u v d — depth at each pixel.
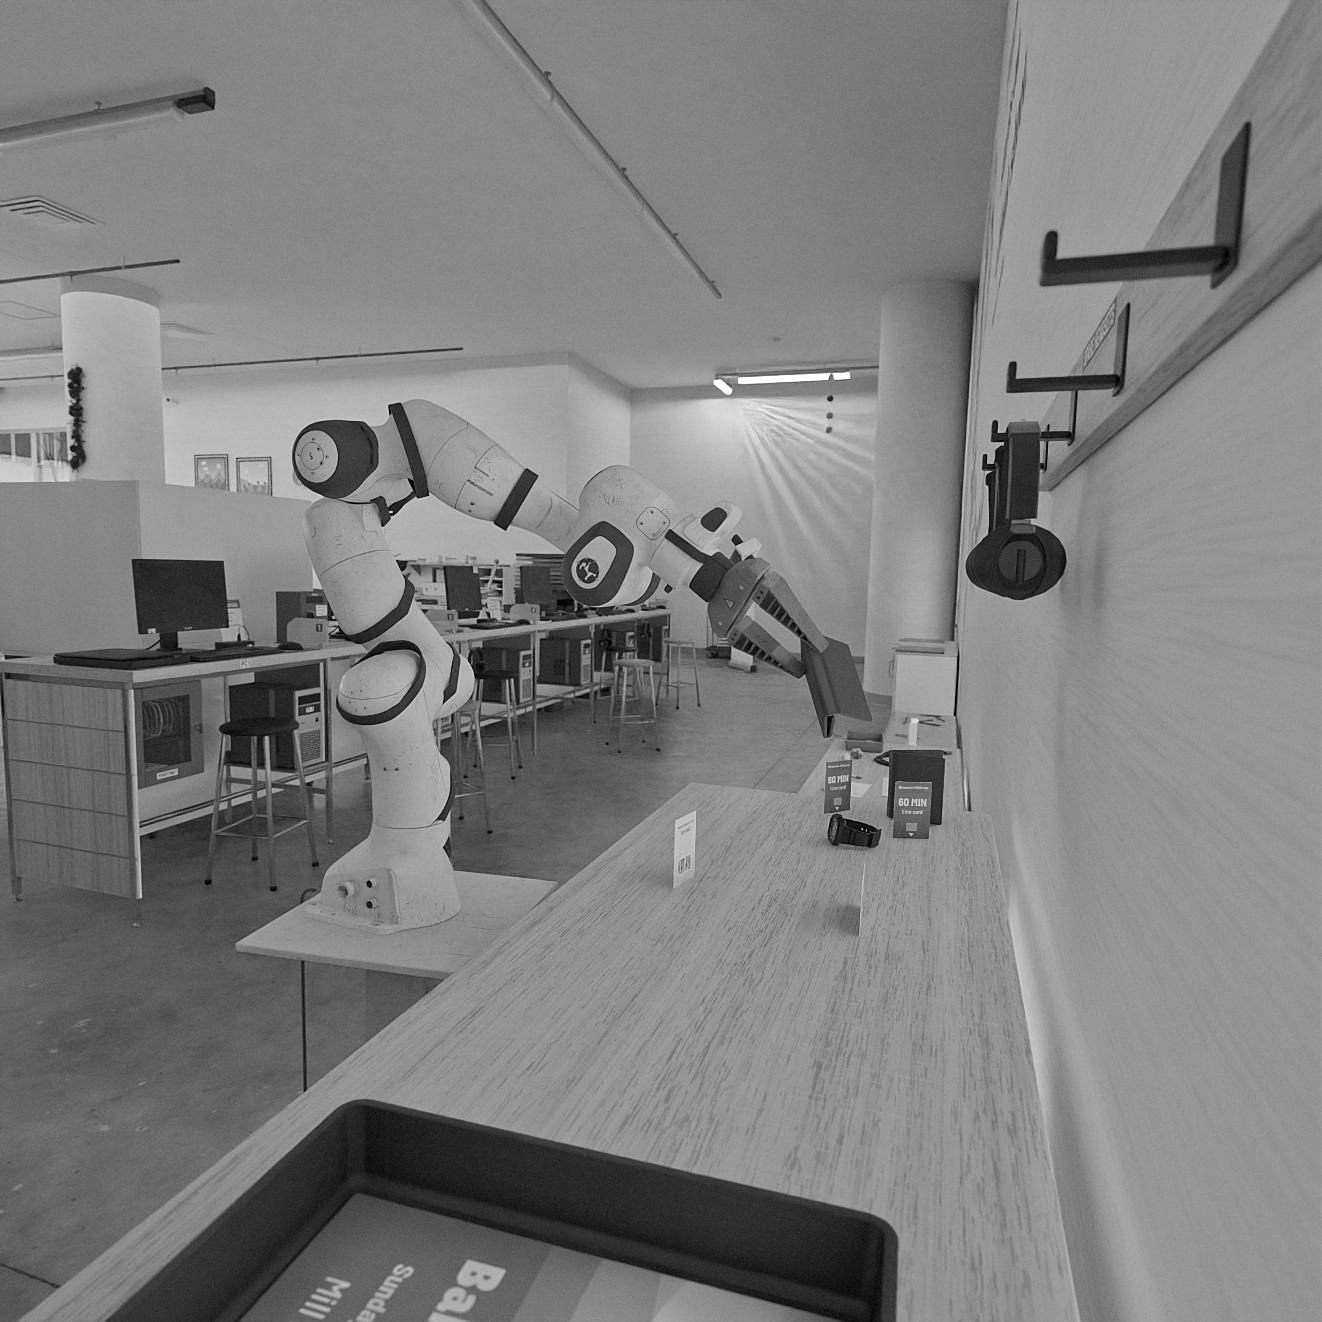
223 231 7.551
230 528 4.420
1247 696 0.364
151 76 5.146
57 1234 1.705
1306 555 0.312
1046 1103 0.862
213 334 11.019
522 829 4.401
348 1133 0.536
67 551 4.090
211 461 13.566
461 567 5.581
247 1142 0.576
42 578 4.161
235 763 3.982
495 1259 0.478
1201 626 0.435
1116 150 0.780
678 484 13.650
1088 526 0.812
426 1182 0.528
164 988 2.689
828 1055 0.696
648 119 5.504
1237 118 0.359
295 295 9.321
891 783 1.376
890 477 8.707
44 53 4.936
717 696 9.230
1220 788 0.391
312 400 12.865
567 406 11.569
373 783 1.228
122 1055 2.322
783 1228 0.465
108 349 8.928
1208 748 0.412
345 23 4.596
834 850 1.212
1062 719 0.909
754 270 8.214
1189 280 0.421
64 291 8.892
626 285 8.736
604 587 1.086
